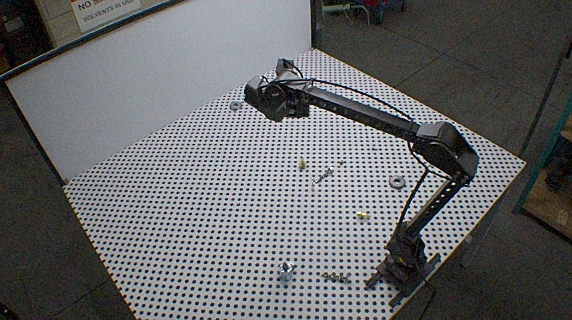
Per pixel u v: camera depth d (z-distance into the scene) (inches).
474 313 75.53
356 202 57.83
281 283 49.47
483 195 56.72
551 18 166.21
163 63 66.42
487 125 115.80
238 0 69.75
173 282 50.41
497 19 165.58
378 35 158.41
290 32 82.53
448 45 150.36
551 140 74.68
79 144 63.22
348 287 48.37
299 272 50.42
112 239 55.82
